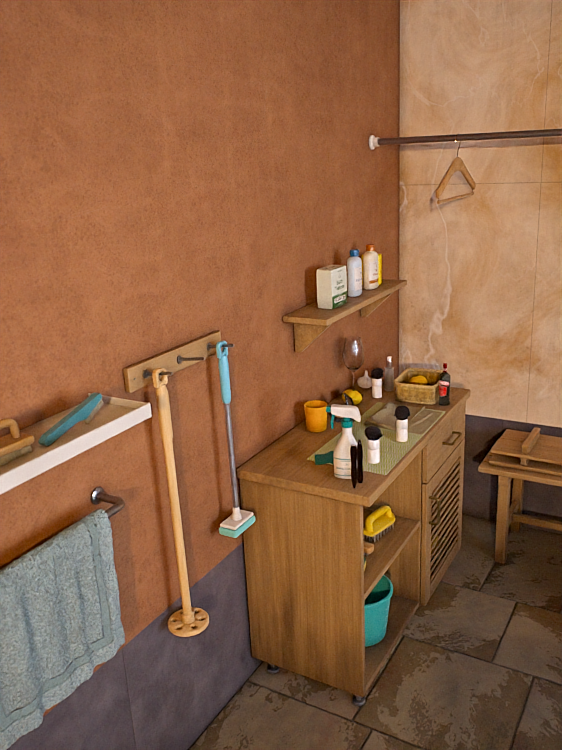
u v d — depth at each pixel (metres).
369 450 2.105
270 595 2.222
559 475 2.722
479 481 3.227
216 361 1.986
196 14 1.744
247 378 2.138
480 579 2.816
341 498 1.961
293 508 2.074
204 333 1.922
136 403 1.500
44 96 1.378
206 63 1.799
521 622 2.554
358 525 1.973
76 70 1.439
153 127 1.656
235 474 2.003
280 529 2.122
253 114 2.007
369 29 2.596
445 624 2.566
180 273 1.803
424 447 2.365
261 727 2.148
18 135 1.337
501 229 2.860
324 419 2.365
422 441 2.263
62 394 1.505
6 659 1.321
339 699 2.243
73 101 1.442
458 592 2.741
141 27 1.585
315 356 2.515
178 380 1.846
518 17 2.613
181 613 1.923
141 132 1.623
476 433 3.167
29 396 1.429
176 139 1.731
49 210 1.420
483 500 3.244
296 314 2.282
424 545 2.475
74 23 1.421
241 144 1.973
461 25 2.718
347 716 2.174
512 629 2.520
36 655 1.384
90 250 1.528
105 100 1.517
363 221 2.741
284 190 2.202
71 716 1.640
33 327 1.418
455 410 2.554
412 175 2.979
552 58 2.595
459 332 3.072
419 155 2.941
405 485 2.441
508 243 2.862
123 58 1.548
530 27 2.602
